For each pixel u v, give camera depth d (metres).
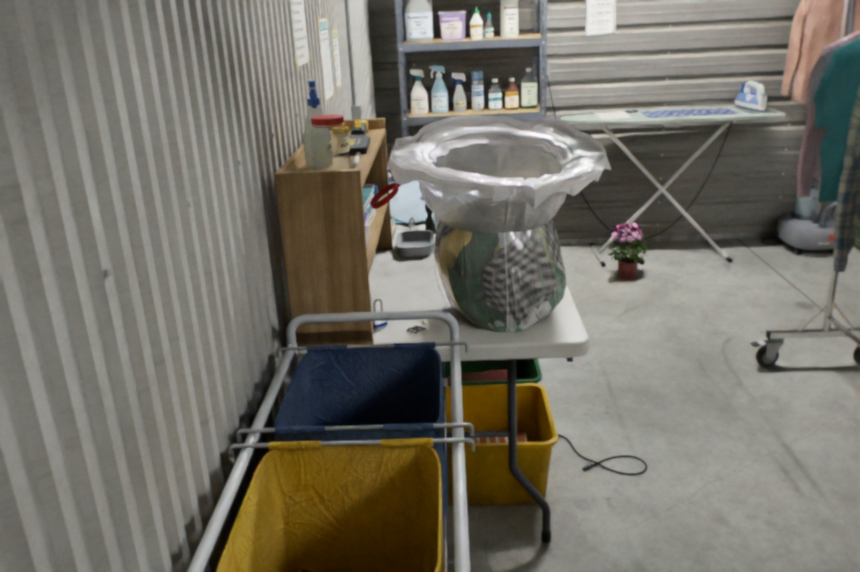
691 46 4.515
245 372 1.618
